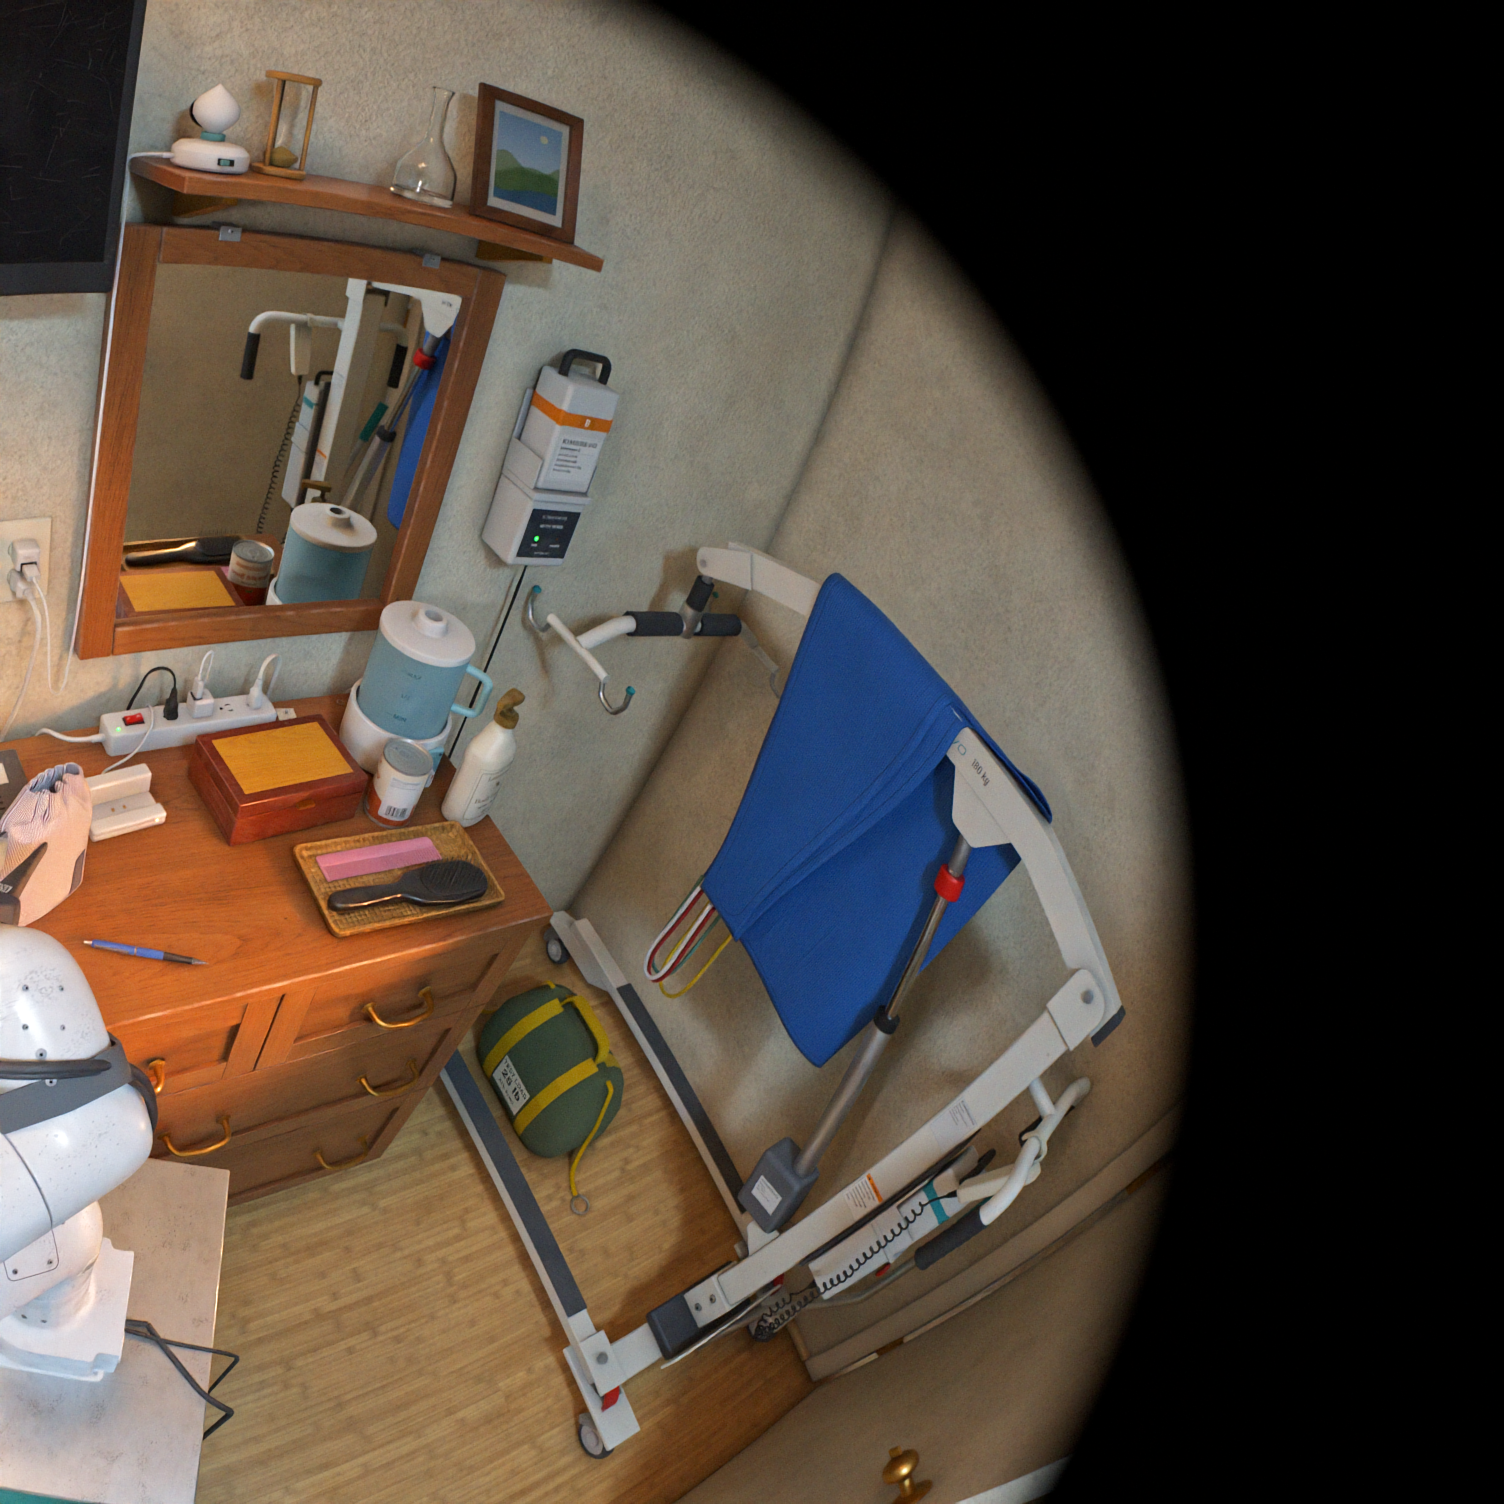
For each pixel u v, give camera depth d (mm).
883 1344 1441
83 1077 522
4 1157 513
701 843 1892
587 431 1081
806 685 1129
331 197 688
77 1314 849
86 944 1119
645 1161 1987
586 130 750
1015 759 1053
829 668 1077
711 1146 1830
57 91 572
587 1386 1541
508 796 1870
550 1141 1889
